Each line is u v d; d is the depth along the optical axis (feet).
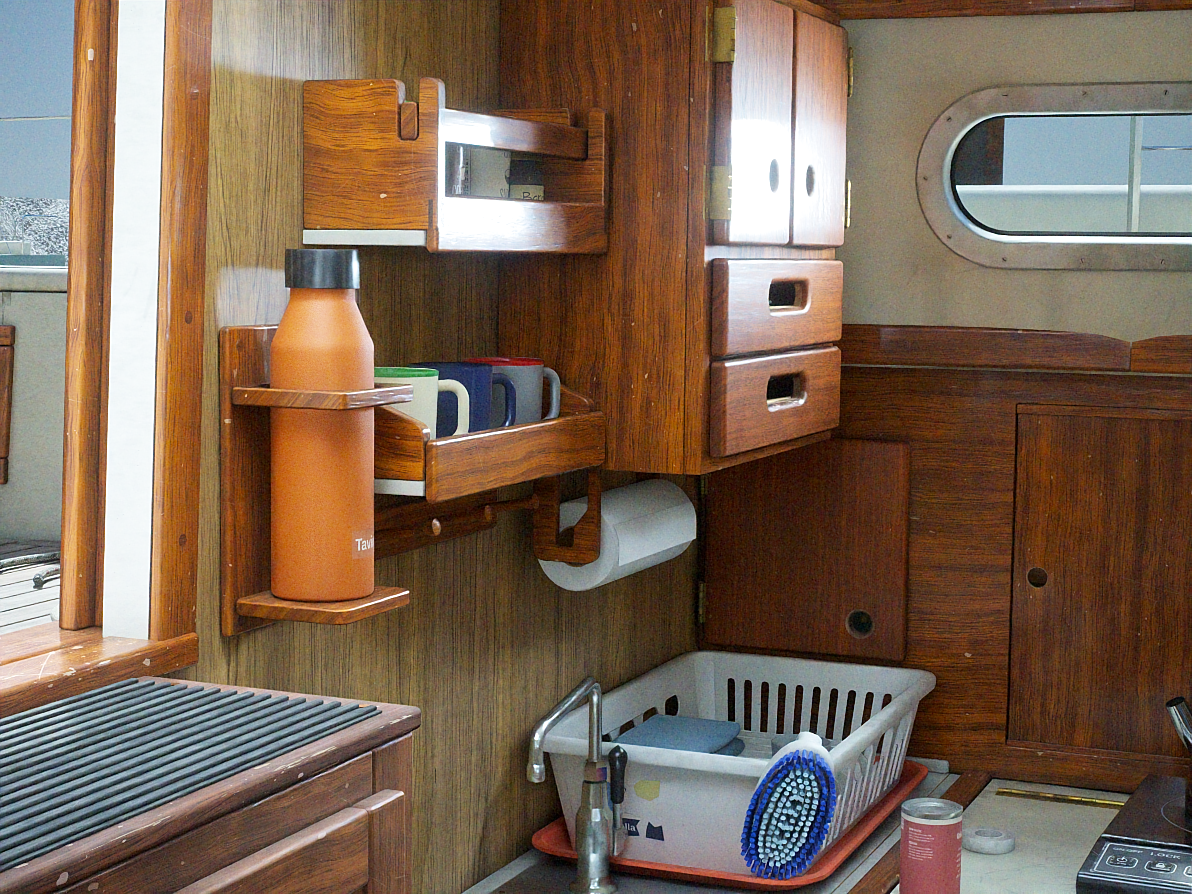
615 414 6.291
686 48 6.099
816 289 7.038
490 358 6.159
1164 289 7.323
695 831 6.568
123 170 4.766
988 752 7.865
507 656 6.623
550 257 6.335
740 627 8.175
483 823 6.515
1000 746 7.844
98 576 4.888
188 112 4.751
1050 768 7.773
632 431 6.273
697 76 6.092
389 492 5.270
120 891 3.407
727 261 6.187
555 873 6.582
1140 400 7.524
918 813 6.056
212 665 5.027
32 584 7.162
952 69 7.406
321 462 4.962
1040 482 7.716
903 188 7.573
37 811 3.467
